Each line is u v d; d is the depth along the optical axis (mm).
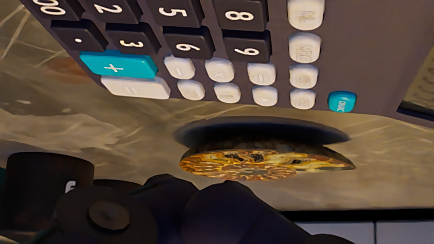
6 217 401
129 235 60
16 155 417
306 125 316
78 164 423
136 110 303
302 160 328
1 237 481
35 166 408
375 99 200
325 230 620
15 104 303
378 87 189
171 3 144
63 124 337
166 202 68
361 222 609
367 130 320
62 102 296
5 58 240
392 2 134
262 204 64
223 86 204
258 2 137
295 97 202
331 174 442
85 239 56
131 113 309
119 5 149
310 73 179
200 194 64
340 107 206
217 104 287
